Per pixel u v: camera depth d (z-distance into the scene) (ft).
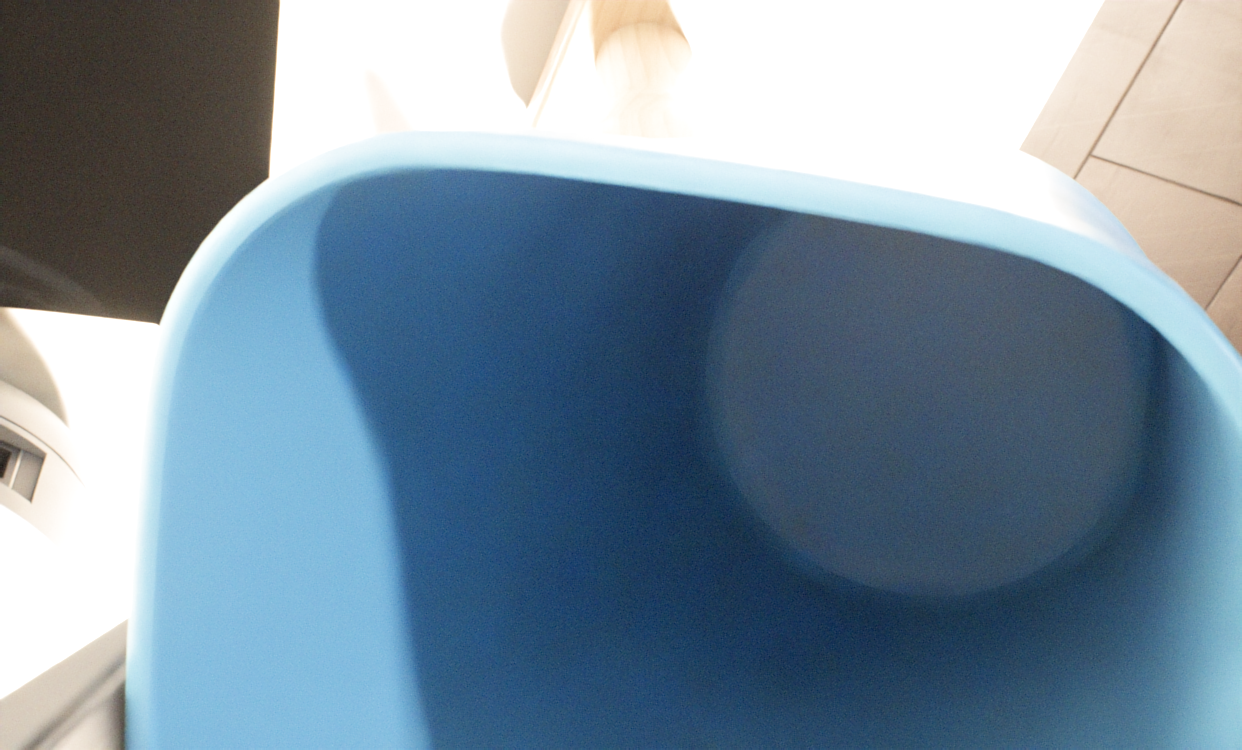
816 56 1.245
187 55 1.215
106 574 1.527
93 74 1.223
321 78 1.253
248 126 1.247
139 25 1.201
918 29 1.233
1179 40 4.160
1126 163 4.353
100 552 1.402
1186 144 4.322
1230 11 4.116
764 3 1.221
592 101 1.200
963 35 1.236
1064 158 4.344
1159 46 4.169
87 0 1.190
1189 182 4.385
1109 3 4.104
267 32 1.205
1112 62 4.193
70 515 1.342
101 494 1.402
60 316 1.370
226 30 1.204
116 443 1.443
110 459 1.453
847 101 1.265
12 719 0.364
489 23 1.229
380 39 1.236
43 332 1.379
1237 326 4.639
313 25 1.229
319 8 1.222
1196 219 4.447
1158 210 4.431
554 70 1.192
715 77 1.190
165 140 1.253
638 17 1.164
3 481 1.315
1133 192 4.401
